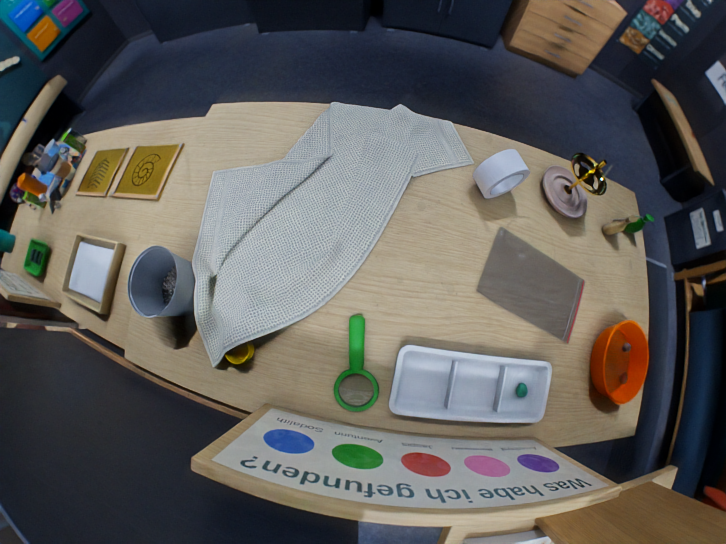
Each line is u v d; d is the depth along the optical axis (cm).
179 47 173.8
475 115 141.9
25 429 11.8
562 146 138.3
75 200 58.2
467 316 44.5
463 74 151.3
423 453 31.9
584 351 42.3
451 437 38.9
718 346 68.7
